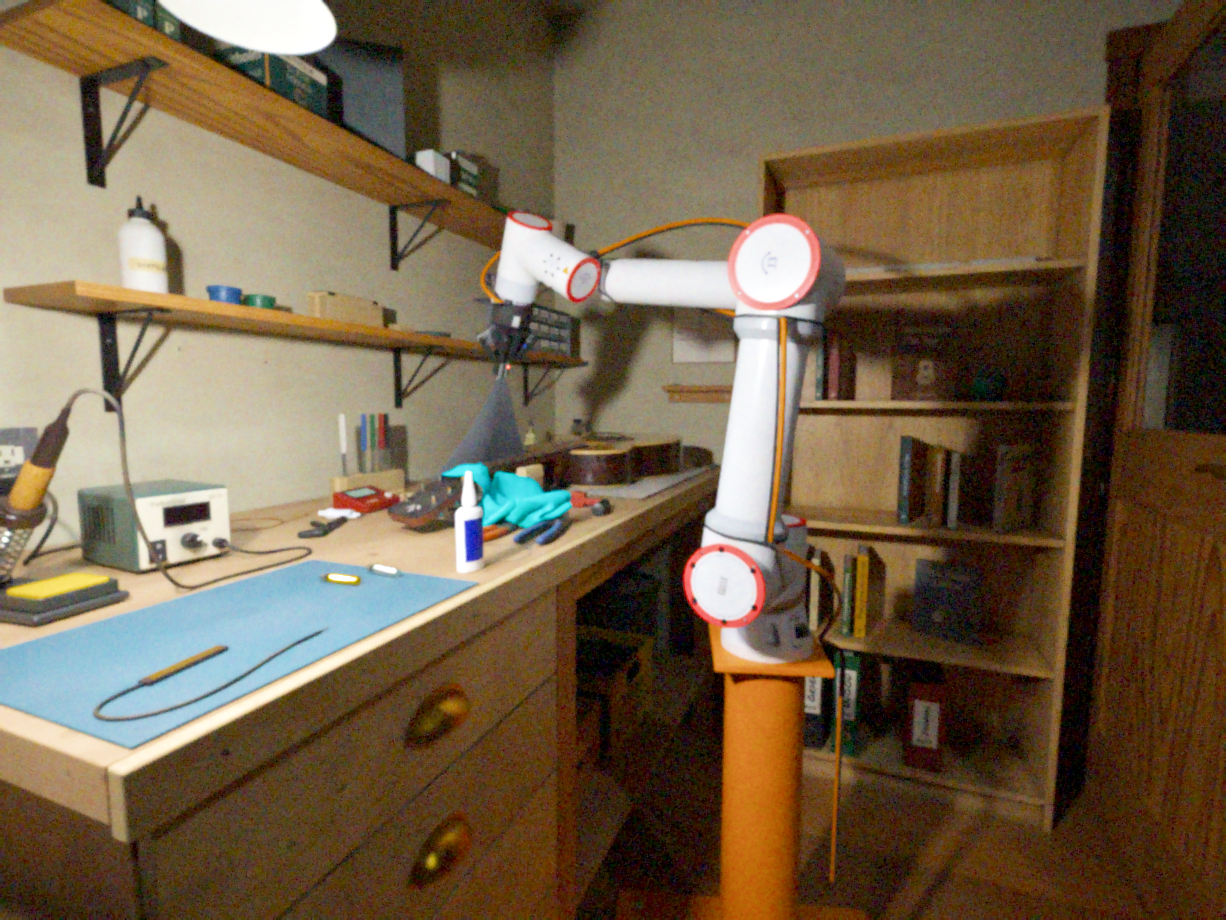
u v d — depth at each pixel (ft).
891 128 5.974
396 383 4.969
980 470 5.858
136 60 2.745
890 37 5.908
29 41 2.614
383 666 1.746
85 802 1.180
